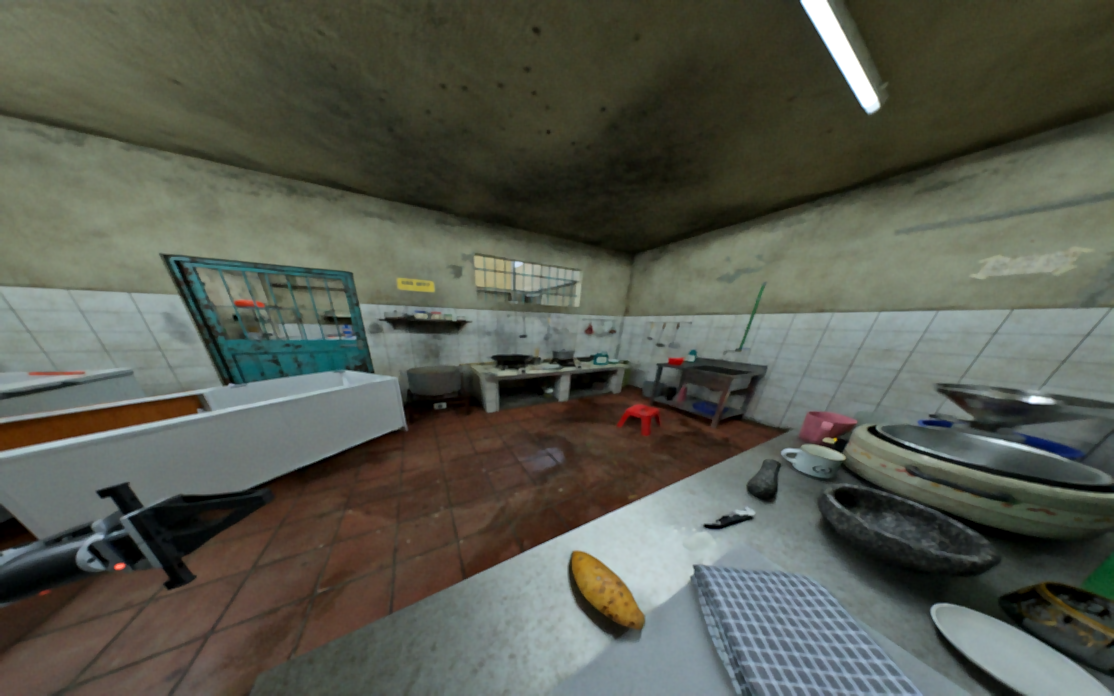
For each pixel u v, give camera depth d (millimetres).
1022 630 293
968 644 276
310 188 1648
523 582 333
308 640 632
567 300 4544
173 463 912
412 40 790
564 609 303
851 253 1595
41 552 205
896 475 509
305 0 697
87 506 779
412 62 858
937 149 1204
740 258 2124
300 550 876
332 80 930
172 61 874
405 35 777
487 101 1002
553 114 1057
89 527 264
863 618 301
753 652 236
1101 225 1018
